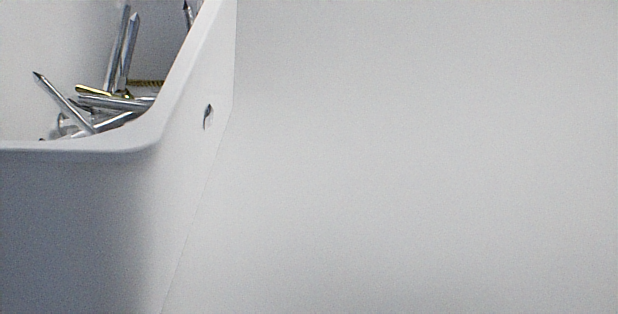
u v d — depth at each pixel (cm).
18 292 55.1
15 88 74.8
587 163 75.3
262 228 69.1
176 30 84.0
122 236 54.1
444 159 76.3
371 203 71.4
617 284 63.0
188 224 67.5
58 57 82.9
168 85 55.2
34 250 53.6
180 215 64.0
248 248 67.2
